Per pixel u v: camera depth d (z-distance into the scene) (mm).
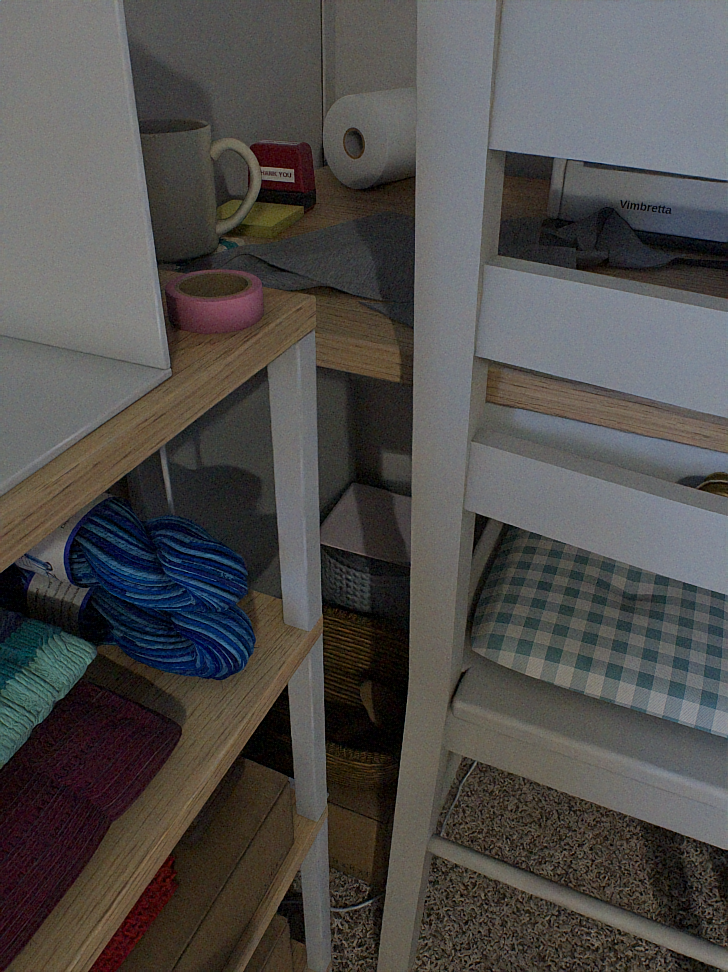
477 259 371
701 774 549
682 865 957
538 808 1027
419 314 404
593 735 578
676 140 299
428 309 399
